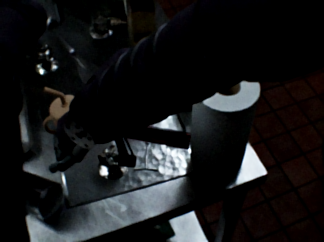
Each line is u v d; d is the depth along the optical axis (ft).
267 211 5.759
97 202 2.645
